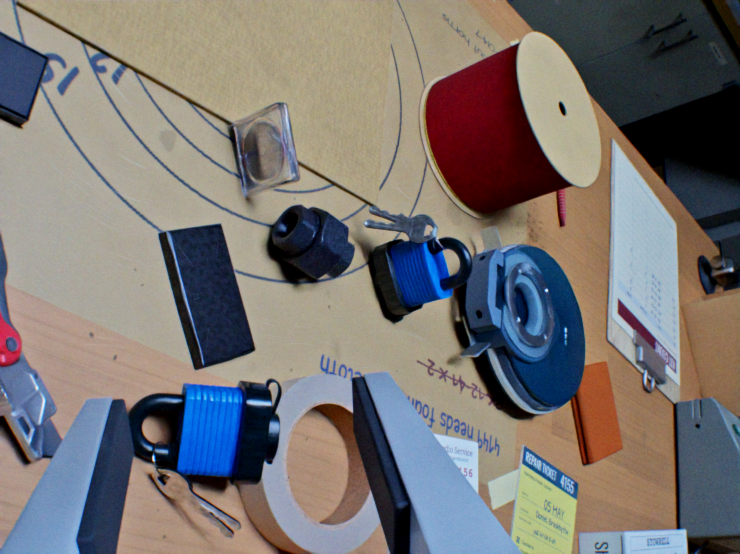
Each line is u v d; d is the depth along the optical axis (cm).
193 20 47.3
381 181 59.1
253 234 47.7
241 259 46.5
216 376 43.0
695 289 114.0
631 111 258.0
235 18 50.3
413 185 62.2
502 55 61.8
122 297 39.5
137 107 43.0
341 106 56.8
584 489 72.7
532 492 65.0
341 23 59.3
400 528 8.4
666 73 238.0
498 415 64.0
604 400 77.4
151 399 37.4
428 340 58.9
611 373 83.2
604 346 83.4
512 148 60.3
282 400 43.2
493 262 60.8
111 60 42.3
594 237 88.0
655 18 217.3
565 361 67.3
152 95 44.0
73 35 40.4
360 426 10.7
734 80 235.4
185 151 45.0
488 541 7.6
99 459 9.2
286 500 41.7
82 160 39.5
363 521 45.8
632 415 85.2
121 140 41.7
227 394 38.4
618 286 89.1
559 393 65.2
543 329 63.6
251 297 46.4
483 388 63.2
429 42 69.7
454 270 63.9
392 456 9.3
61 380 35.8
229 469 38.7
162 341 40.8
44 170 37.6
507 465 63.3
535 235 76.6
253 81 50.2
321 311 50.7
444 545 7.6
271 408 38.7
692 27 218.0
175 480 37.4
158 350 40.5
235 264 46.0
